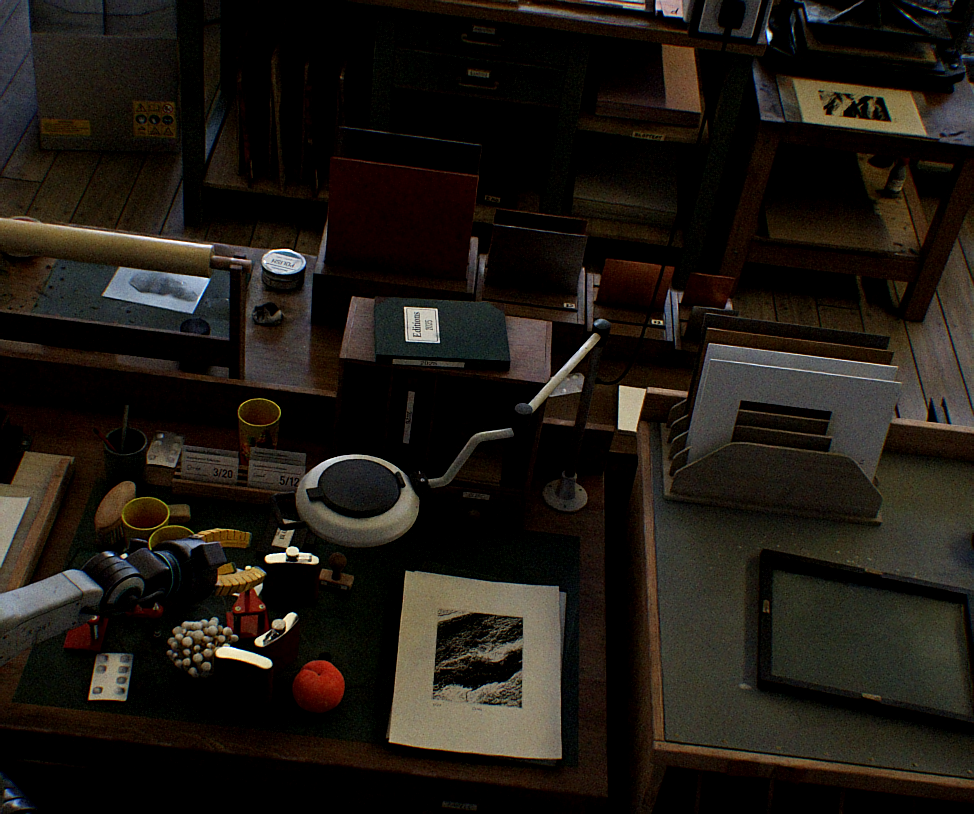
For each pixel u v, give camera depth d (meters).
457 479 2.724
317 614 2.574
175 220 4.742
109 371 2.846
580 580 2.706
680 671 2.373
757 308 4.732
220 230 4.728
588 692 2.510
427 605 2.594
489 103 5.128
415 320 2.618
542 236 3.115
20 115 5.112
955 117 4.451
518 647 2.546
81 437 2.847
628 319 3.202
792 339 2.628
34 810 1.910
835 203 4.779
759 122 4.321
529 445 2.723
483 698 2.455
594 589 2.693
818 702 2.356
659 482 2.710
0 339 3.025
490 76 4.306
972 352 4.677
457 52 4.276
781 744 2.284
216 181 4.630
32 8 4.758
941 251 4.589
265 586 2.560
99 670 2.427
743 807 2.774
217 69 5.512
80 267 3.233
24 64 5.376
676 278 4.736
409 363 2.548
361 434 2.795
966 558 2.647
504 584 2.654
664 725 2.289
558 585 2.690
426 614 2.579
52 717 2.354
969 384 4.547
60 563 2.599
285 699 2.428
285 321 3.176
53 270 3.214
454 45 4.251
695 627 2.448
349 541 2.329
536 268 3.178
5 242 2.744
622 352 3.187
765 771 2.270
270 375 3.034
